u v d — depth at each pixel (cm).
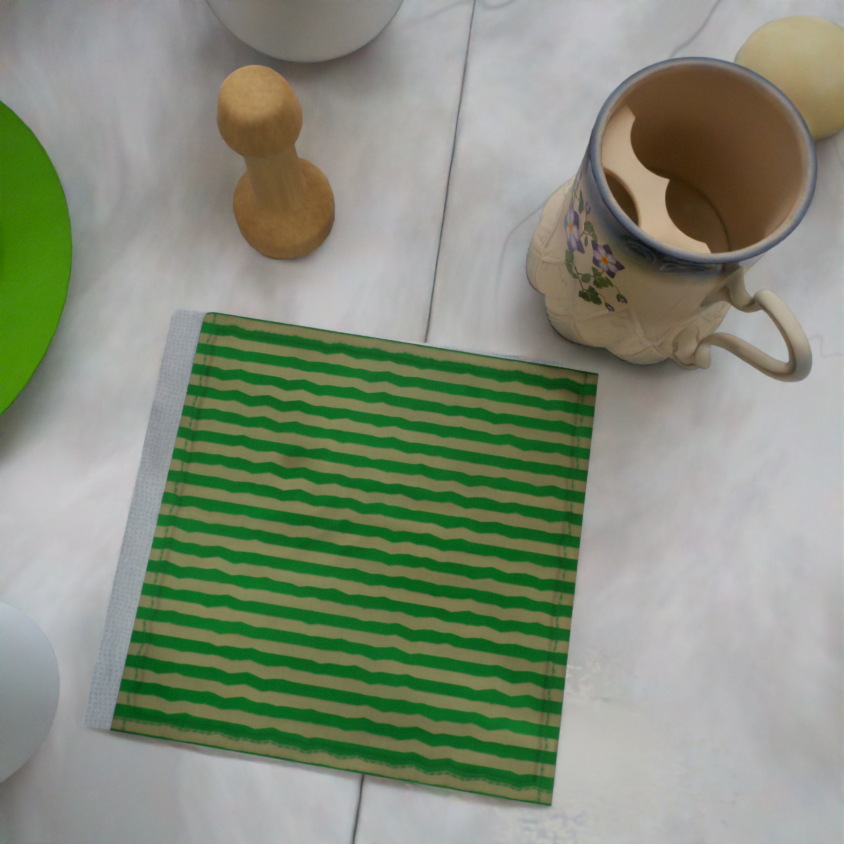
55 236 34.7
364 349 35.2
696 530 33.8
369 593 32.9
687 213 35.3
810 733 32.1
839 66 34.7
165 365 35.1
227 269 36.3
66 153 37.5
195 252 36.4
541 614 32.8
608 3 39.5
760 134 28.6
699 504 34.1
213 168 37.4
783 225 26.1
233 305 35.9
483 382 35.0
